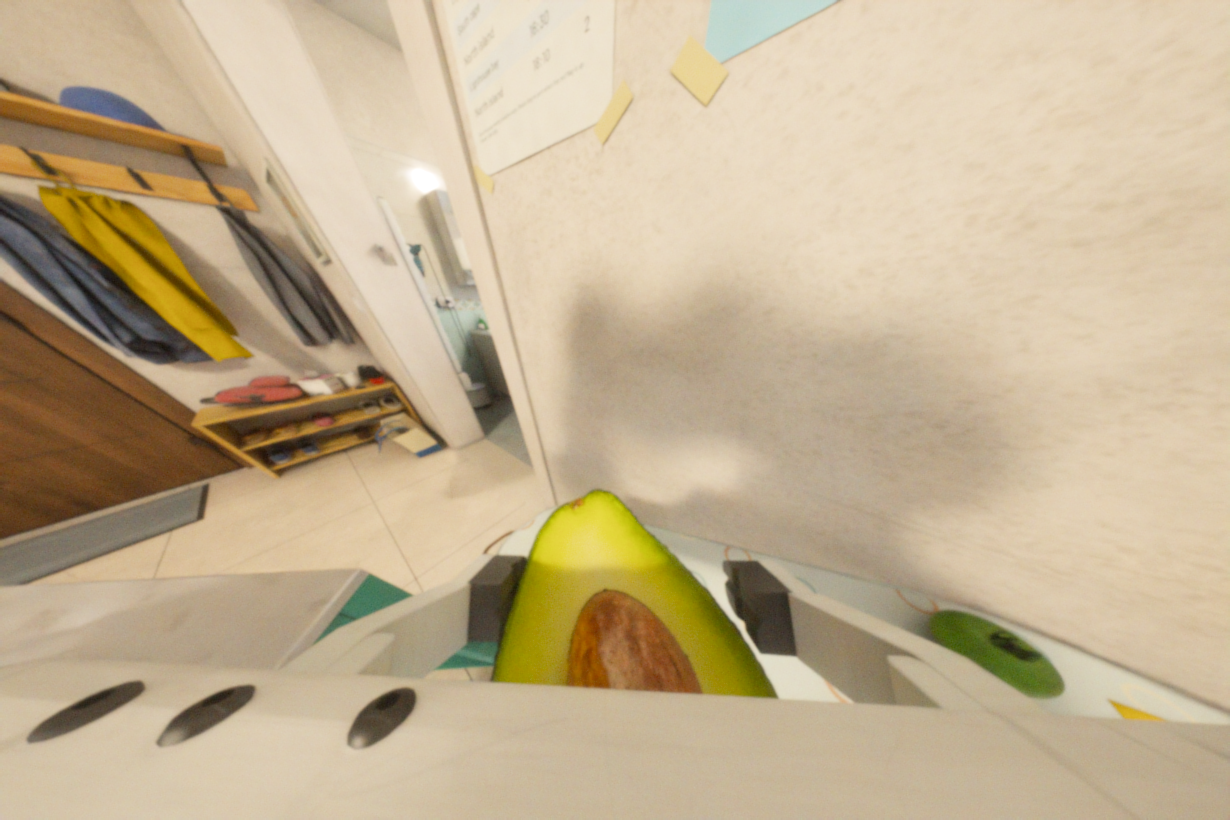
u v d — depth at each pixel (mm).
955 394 164
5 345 854
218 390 1222
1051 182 112
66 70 765
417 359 1194
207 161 967
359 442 1540
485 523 1055
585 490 637
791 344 204
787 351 208
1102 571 166
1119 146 101
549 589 70
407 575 857
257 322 1224
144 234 911
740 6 136
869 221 148
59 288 815
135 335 936
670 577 73
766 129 153
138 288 925
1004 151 115
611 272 268
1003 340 142
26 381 901
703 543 240
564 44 189
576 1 173
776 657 164
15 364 877
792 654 55
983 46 106
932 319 153
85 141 820
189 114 919
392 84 1230
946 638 157
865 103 129
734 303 213
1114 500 148
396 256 986
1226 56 85
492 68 230
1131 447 135
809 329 192
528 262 334
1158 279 109
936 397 170
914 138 126
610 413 401
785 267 181
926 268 145
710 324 234
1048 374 139
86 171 830
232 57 612
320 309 1287
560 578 72
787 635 55
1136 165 101
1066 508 161
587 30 177
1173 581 150
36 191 799
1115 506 149
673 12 151
